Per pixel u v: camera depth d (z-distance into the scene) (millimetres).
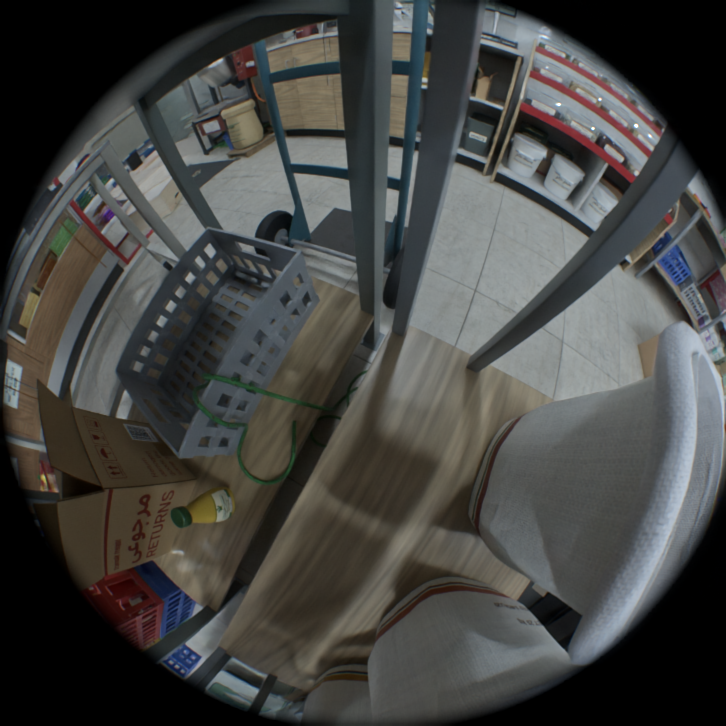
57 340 474
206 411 286
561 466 171
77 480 174
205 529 361
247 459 423
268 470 418
